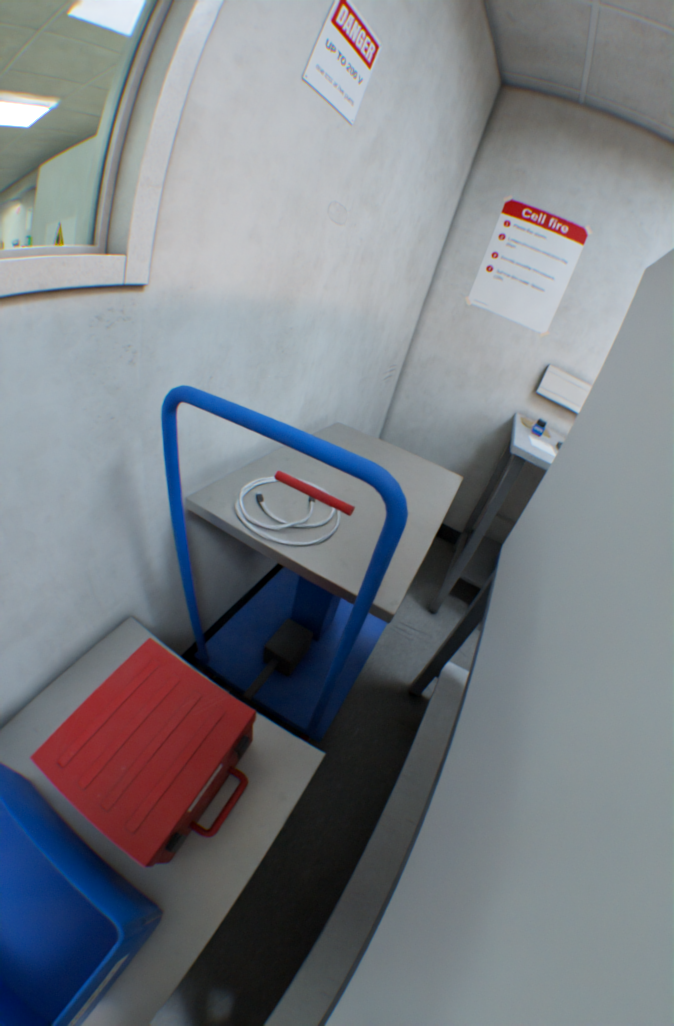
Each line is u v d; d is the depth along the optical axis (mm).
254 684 929
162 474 652
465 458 1885
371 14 228
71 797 306
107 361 413
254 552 1235
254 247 532
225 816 435
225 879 387
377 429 1910
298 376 943
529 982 76
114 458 518
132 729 419
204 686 519
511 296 1370
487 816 237
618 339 523
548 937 94
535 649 359
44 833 245
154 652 532
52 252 265
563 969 71
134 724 426
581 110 697
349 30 246
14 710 441
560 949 82
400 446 2007
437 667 1141
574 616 306
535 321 1386
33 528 410
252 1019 333
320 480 889
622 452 352
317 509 786
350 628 553
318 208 597
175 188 322
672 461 231
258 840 457
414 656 1434
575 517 434
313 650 1158
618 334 533
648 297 399
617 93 500
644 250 980
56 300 286
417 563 735
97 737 387
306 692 1029
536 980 75
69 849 265
